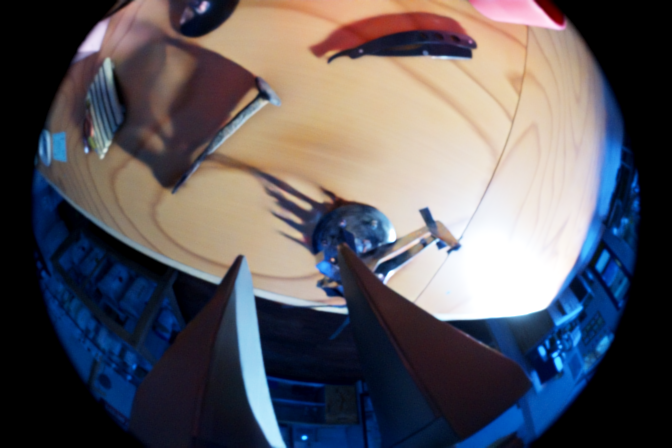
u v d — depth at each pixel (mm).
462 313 333
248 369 52
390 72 157
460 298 306
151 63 122
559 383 751
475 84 156
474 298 313
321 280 202
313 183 205
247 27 127
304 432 2009
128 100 136
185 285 1664
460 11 113
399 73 157
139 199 200
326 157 193
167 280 1399
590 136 155
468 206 223
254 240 233
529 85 145
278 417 2278
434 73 155
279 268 253
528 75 138
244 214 217
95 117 117
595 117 129
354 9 125
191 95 153
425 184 209
